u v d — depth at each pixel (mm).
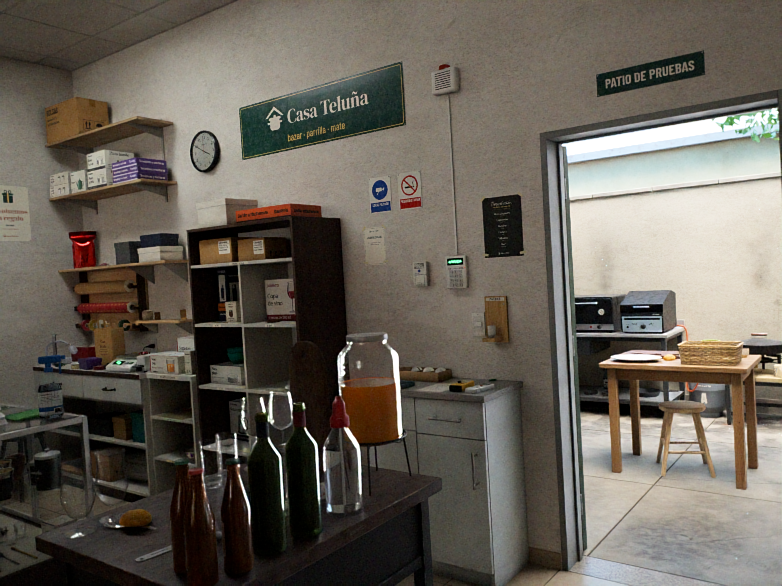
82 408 5459
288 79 4065
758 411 6045
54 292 5323
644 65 2836
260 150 4239
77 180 4996
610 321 6186
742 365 4158
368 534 1688
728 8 2641
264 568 1370
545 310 3169
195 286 4118
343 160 3847
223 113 4431
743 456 4112
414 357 3633
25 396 5122
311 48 3940
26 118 5189
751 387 4488
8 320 5038
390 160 3650
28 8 4234
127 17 4462
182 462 1374
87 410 5493
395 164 3632
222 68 4410
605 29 2927
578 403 3361
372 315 3788
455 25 3364
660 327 5909
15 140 5118
